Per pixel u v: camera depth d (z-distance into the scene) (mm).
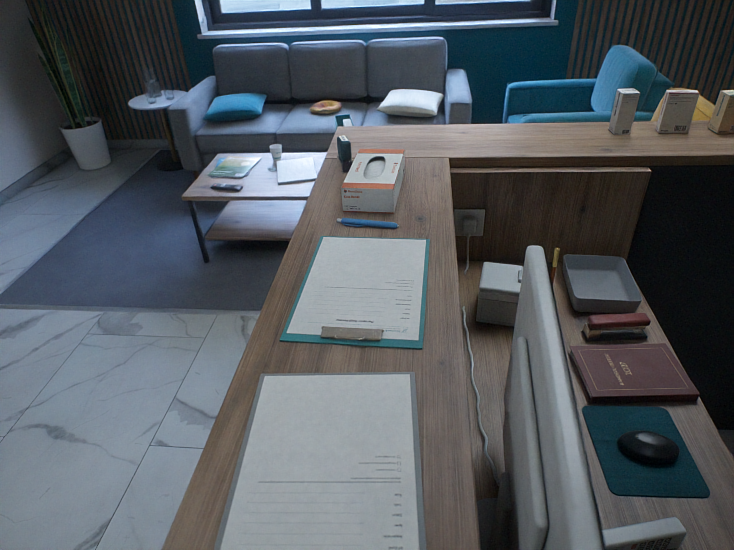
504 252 1497
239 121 3585
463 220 1424
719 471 930
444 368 749
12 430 2037
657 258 1491
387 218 1124
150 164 4226
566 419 519
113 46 4076
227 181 2821
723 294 1537
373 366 760
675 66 3739
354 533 554
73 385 2221
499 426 1036
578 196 1374
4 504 1773
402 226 1092
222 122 3596
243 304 2618
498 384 1127
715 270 1494
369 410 689
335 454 636
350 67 3675
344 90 3752
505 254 1500
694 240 1446
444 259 981
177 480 1814
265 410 699
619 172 1325
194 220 2796
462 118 3235
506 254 1500
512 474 693
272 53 3700
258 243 3103
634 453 950
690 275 1512
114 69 4186
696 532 843
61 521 1711
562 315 1302
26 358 2379
